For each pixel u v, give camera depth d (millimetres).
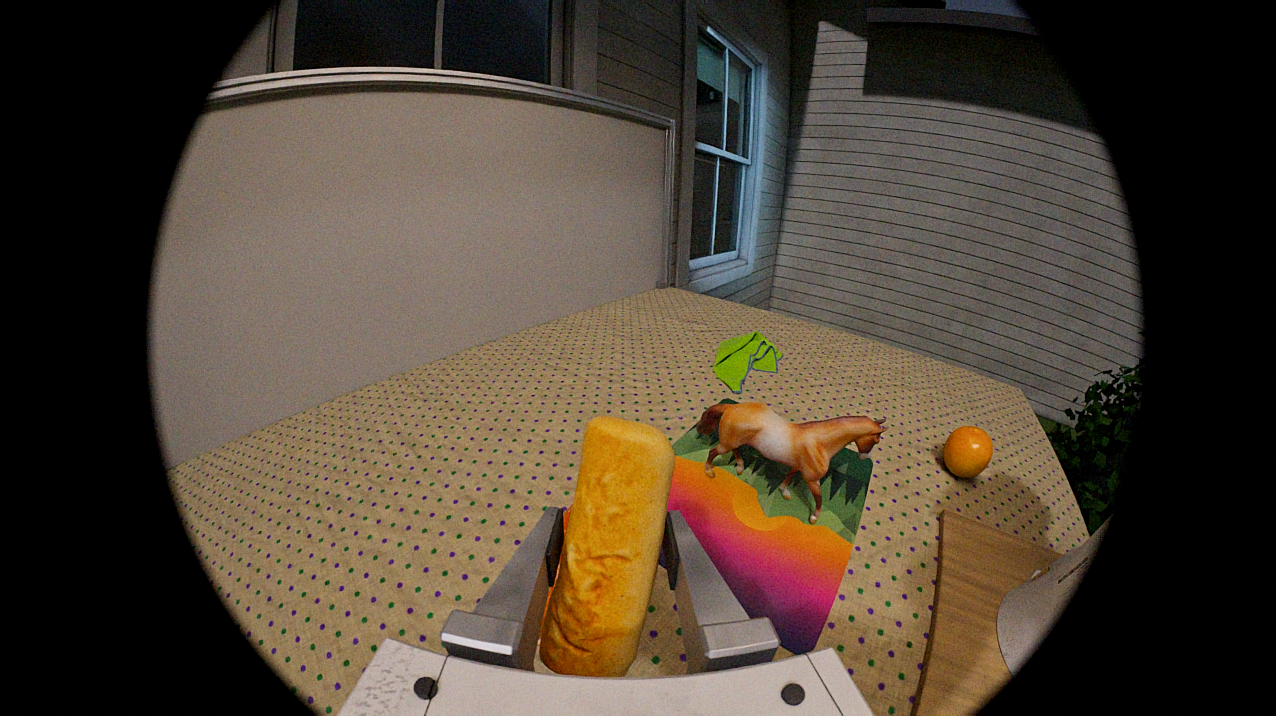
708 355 737
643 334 845
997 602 163
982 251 1648
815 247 2591
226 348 312
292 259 391
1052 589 107
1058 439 825
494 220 703
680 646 213
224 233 272
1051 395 1420
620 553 115
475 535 307
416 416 494
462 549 287
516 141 673
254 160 278
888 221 2099
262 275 350
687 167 1435
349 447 398
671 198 1141
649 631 227
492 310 772
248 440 346
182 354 237
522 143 686
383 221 512
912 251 2040
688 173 1455
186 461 240
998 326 1686
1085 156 838
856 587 243
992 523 260
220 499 222
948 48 1253
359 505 308
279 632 129
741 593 256
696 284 1813
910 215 1964
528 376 638
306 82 285
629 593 112
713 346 782
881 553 273
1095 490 546
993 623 146
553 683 51
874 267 2294
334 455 375
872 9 1326
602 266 1022
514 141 669
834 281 2569
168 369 213
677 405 557
